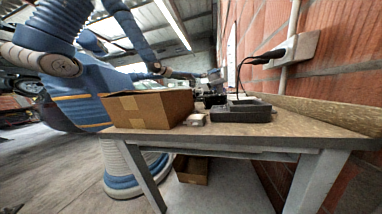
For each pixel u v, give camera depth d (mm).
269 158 264
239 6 829
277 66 348
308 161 213
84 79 477
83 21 373
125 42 5219
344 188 220
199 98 700
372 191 177
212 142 210
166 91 241
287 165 400
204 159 806
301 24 289
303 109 255
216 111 263
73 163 1162
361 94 182
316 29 250
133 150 332
